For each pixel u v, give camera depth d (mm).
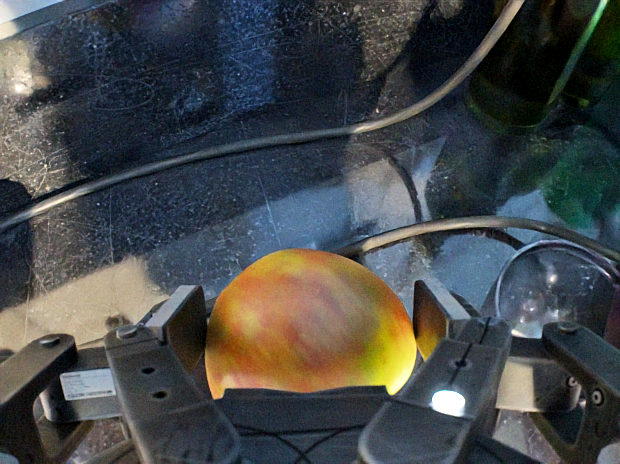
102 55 187
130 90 210
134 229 222
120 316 195
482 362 71
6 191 215
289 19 222
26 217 221
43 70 176
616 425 63
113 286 204
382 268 212
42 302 197
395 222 227
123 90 208
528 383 90
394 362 126
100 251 214
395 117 244
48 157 214
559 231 206
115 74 198
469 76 300
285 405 71
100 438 164
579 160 258
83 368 91
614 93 303
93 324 192
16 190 218
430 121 271
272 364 117
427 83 293
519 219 217
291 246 218
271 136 252
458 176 246
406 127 267
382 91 286
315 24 232
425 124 270
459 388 64
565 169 253
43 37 164
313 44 243
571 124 277
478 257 217
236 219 226
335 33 244
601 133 274
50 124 200
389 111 275
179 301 124
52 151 213
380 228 225
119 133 227
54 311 195
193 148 254
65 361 89
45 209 225
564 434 82
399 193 238
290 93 266
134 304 199
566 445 78
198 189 237
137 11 179
